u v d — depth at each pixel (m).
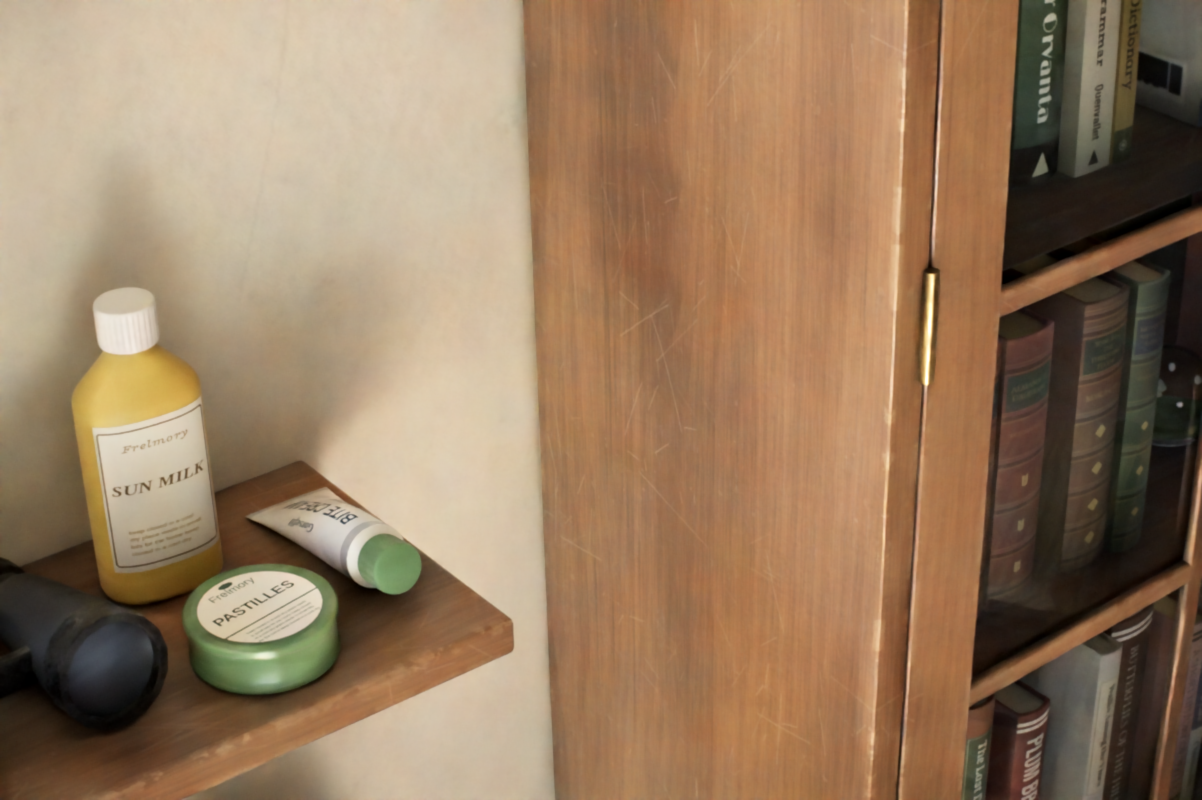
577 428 1.335
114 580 1.142
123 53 1.114
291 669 1.082
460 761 1.465
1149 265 1.318
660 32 1.146
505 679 1.461
